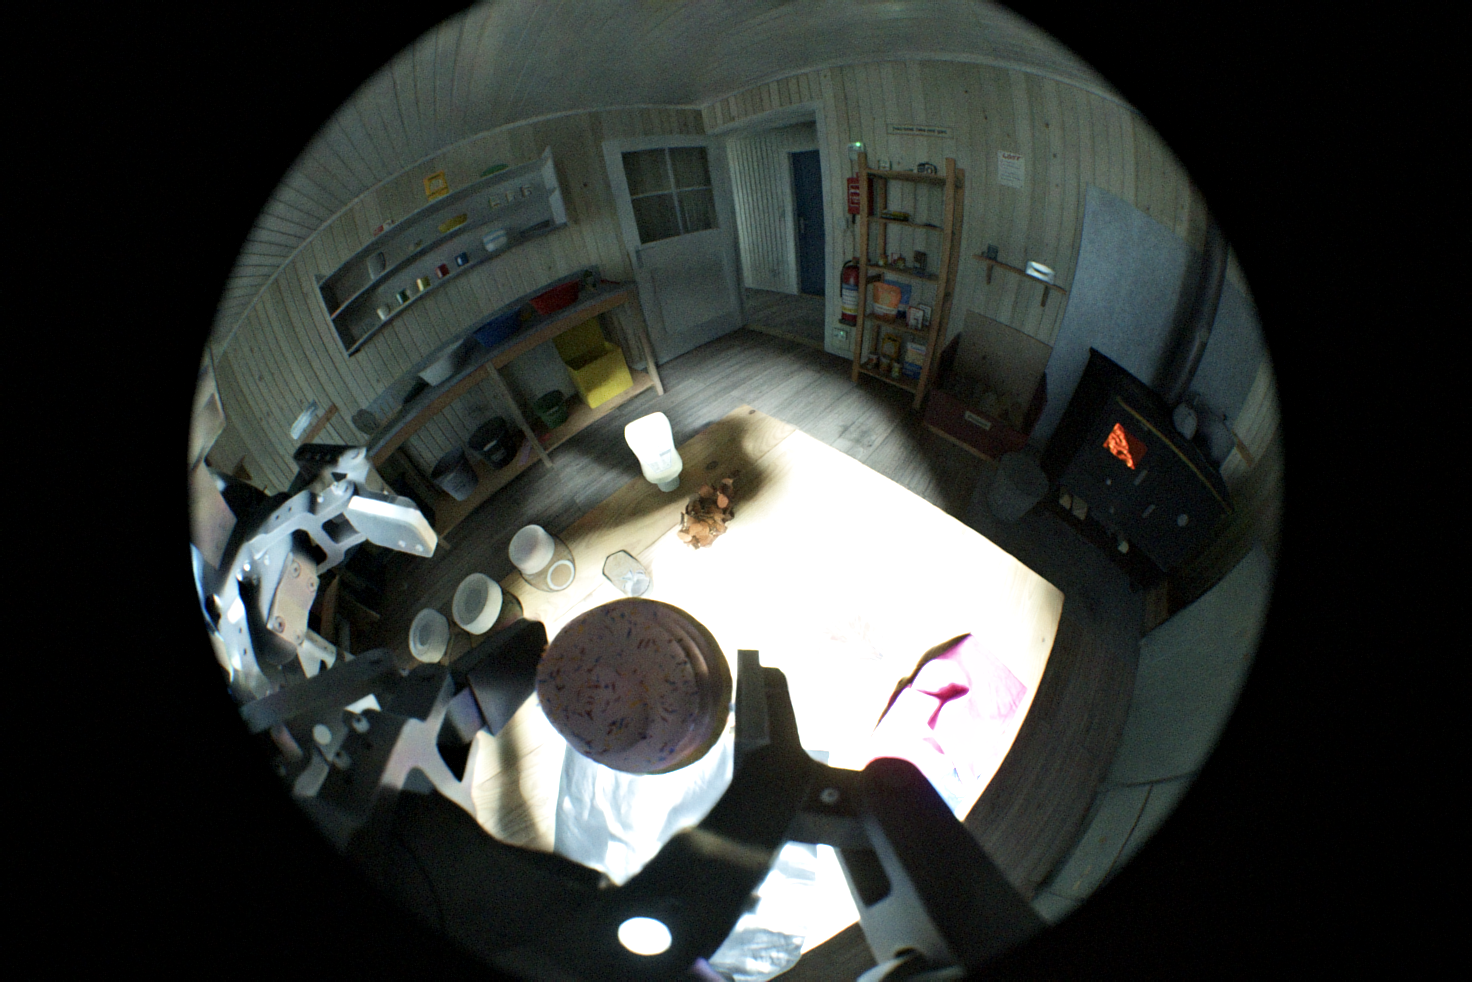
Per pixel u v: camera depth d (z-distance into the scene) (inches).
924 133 29.06
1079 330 32.90
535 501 64.87
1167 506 16.42
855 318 74.15
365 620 38.40
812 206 105.34
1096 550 35.66
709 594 16.82
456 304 48.96
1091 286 25.08
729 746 11.08
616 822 8.09
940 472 56.47
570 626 2.87
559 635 2.75
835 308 82.30
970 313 52.87
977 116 17.62
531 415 81.43
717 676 3.21
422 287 36.55
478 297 52.55
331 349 24.80
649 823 8.19
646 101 41.00
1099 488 29.50
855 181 48.80
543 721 11.87
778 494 21.02
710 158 64.00
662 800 9.17
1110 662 21.02
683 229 76.90
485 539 58.62
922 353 66.52
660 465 20.44
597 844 6.87
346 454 2.31
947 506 50.91
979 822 14.88
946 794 7.28
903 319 64.87
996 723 8.77
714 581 17.33
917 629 13.67
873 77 22.62
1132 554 28.23
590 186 54.09
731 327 112.44
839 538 18.17
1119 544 30.55
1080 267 24.85
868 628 14.22
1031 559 39.75
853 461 22.20
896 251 57.18
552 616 16.44
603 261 71.66
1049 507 41.62
